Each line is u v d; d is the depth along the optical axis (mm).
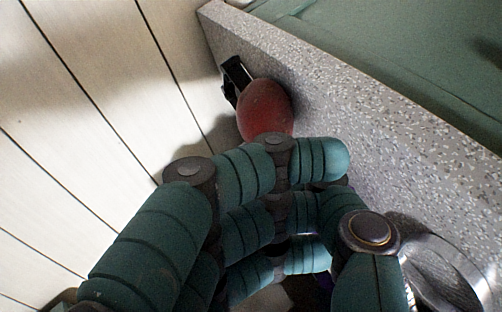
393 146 206
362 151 249
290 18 421
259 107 294
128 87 464
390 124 208
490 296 179
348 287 122
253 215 169
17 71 351
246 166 147
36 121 400
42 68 370
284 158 157
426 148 188
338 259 152
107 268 88
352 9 406
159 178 602
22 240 478
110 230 594
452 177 170
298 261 194
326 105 261
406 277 246
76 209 519
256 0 514
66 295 610
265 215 171
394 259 133
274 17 436
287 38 315
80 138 458
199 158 149
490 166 165
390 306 108
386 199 255
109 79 438
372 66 310
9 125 377
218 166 143
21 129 391
